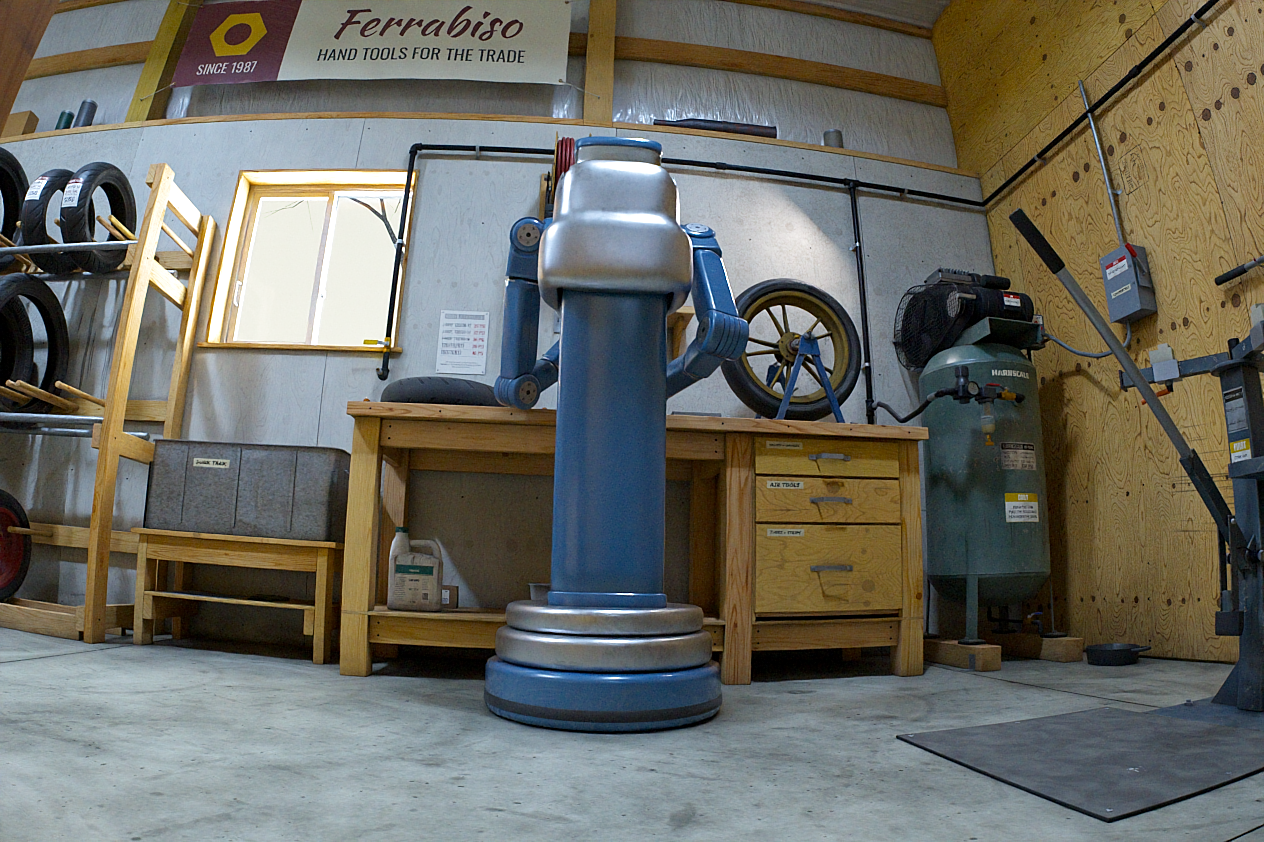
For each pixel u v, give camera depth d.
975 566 2.500
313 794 0.953
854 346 2.763
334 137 3.099
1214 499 1.244
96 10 3.304
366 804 0.939
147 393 2.774
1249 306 1.828
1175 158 2.113
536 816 0.950
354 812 0.898
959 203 3.435
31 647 1.774
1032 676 2.109
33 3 0.296
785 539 2.331
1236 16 1.680
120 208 2.730
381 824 0.864
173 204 2.585
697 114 3.545
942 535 2.643
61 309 2.605
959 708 1.689
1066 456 2.812
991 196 3.305
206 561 2.300
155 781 0.883
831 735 1.476
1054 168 2.854
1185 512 2.112
